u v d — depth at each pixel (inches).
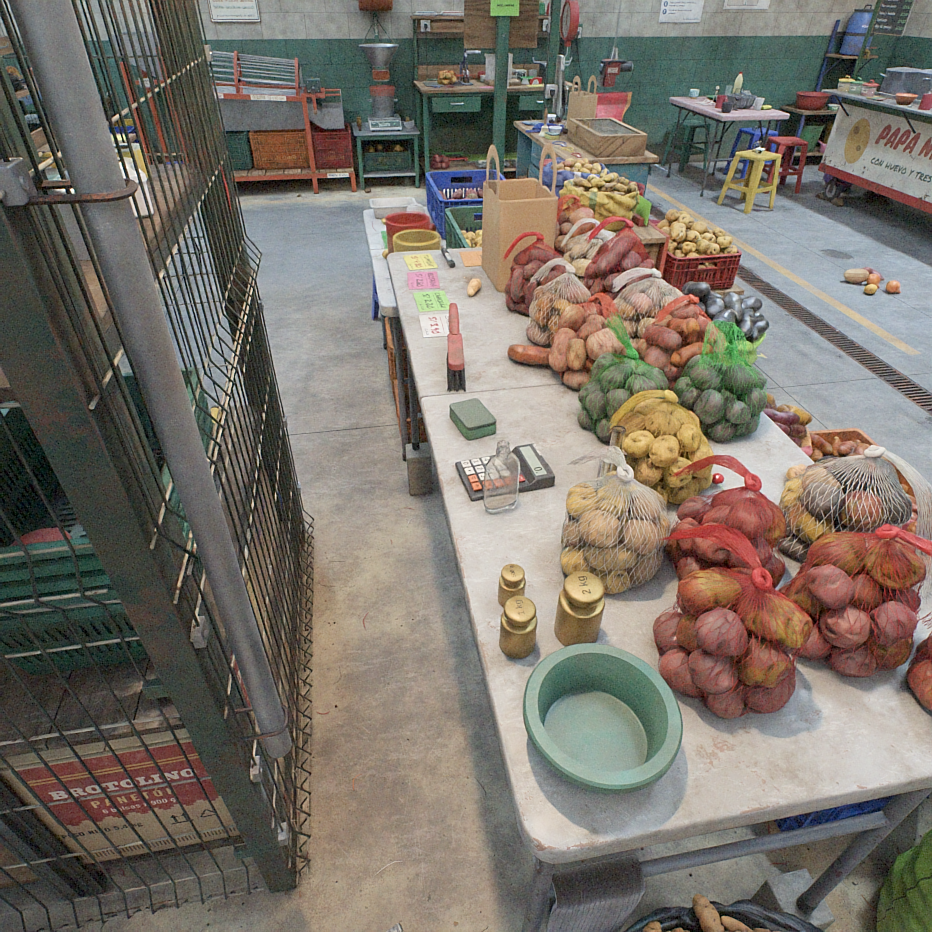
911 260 185.03
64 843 50.58
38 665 45.06
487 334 61.94
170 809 50.29
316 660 75.37
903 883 50.14
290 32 228.43
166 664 34.66
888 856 58.81
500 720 29.71
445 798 62.75
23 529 47.78
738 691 29.29
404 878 57.15
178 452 27.35
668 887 56.70
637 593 35.86
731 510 34.00
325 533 92.63
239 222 62.51
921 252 190.56
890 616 29.53
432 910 55.20
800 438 80.57
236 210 63.03
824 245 195.13
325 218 214.23
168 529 32.51
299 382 127.19
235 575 32.49
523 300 65.09
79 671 46.18
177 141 242.76
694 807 26.59
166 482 42.29
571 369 54.17
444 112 253.30
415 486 98.57
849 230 207.06
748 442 47.67
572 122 158.30
